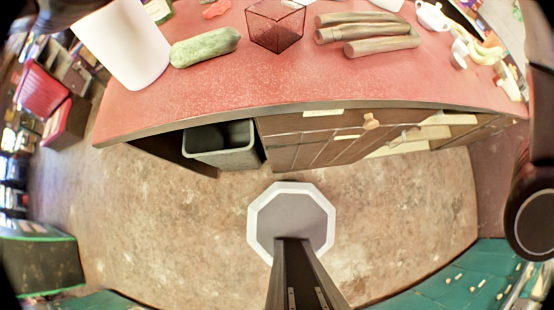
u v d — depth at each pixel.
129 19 0.145
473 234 0.950
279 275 0.384
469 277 0.522
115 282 0.874
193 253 1.014
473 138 0.828
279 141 0.490
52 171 1.151
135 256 0.976
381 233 1.038
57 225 0.934
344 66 0.277
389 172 1.148
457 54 0.285
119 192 1.114
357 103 0.273
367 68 0.278
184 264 0.989
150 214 1.077
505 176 0.654
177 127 0.275
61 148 1.203
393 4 0.319
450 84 0.281
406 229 1.034
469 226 0.981
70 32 0.774
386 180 1.134
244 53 0.286
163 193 1.121
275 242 0.790
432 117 0.578
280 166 0.847
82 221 1.009
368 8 0.346
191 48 0.241
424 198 1.088
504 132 0.648
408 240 1.011
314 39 0.296
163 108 0.260
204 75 0.275
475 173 1.079
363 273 0.968
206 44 0.243
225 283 0.963
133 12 0.145
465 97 0.274
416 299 0.674
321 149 0.626
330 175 1.150
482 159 0.974
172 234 1.045
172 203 1.103
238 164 0.952
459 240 0.958
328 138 0.511
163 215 1.079
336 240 1.040
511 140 0.567
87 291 0.749
